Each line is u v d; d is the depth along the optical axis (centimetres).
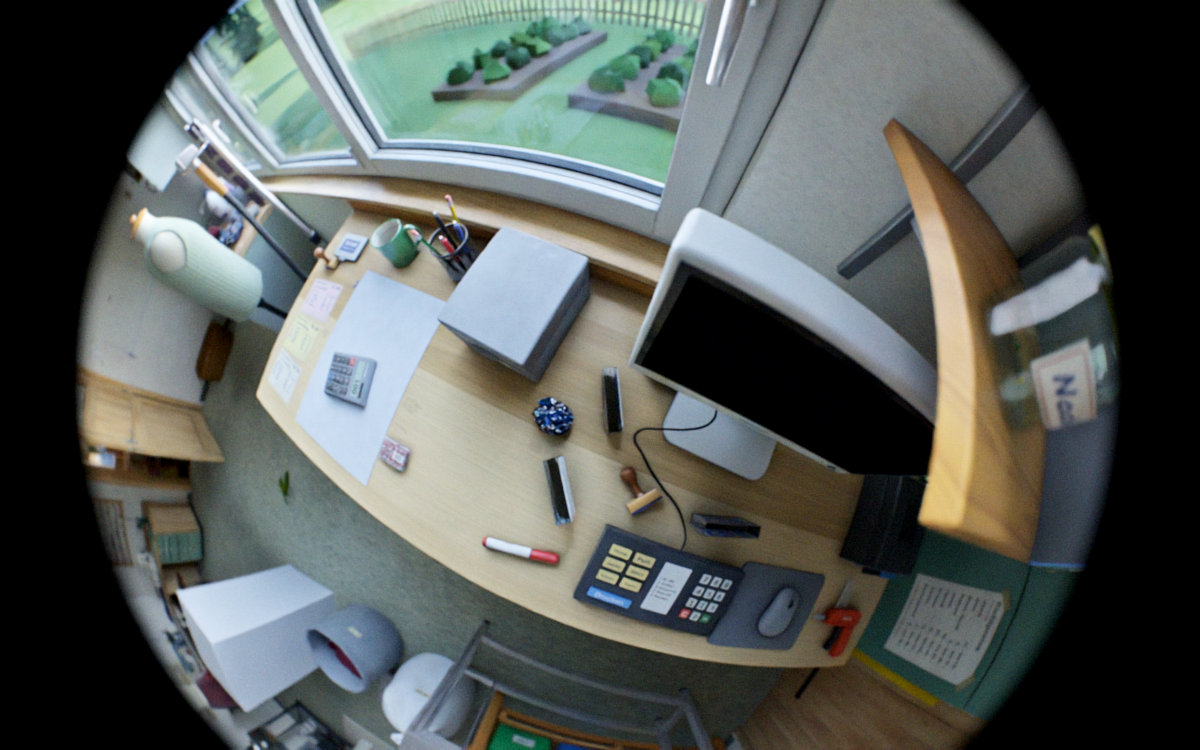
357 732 76.4
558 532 47.7
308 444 49.5
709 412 51.3
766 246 16.8
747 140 26.2
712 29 14.1
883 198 18.8
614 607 43.0
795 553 46.3
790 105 16.5
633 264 50.8
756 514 48.4
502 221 53.0
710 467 50.4
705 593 42.2
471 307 43.1
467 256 54.5
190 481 113.6
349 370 51.3
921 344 31.2
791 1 8.4
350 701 88.7
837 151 17.9
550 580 45.7
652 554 43.9
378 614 109.0
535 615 119.5
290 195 70.5
